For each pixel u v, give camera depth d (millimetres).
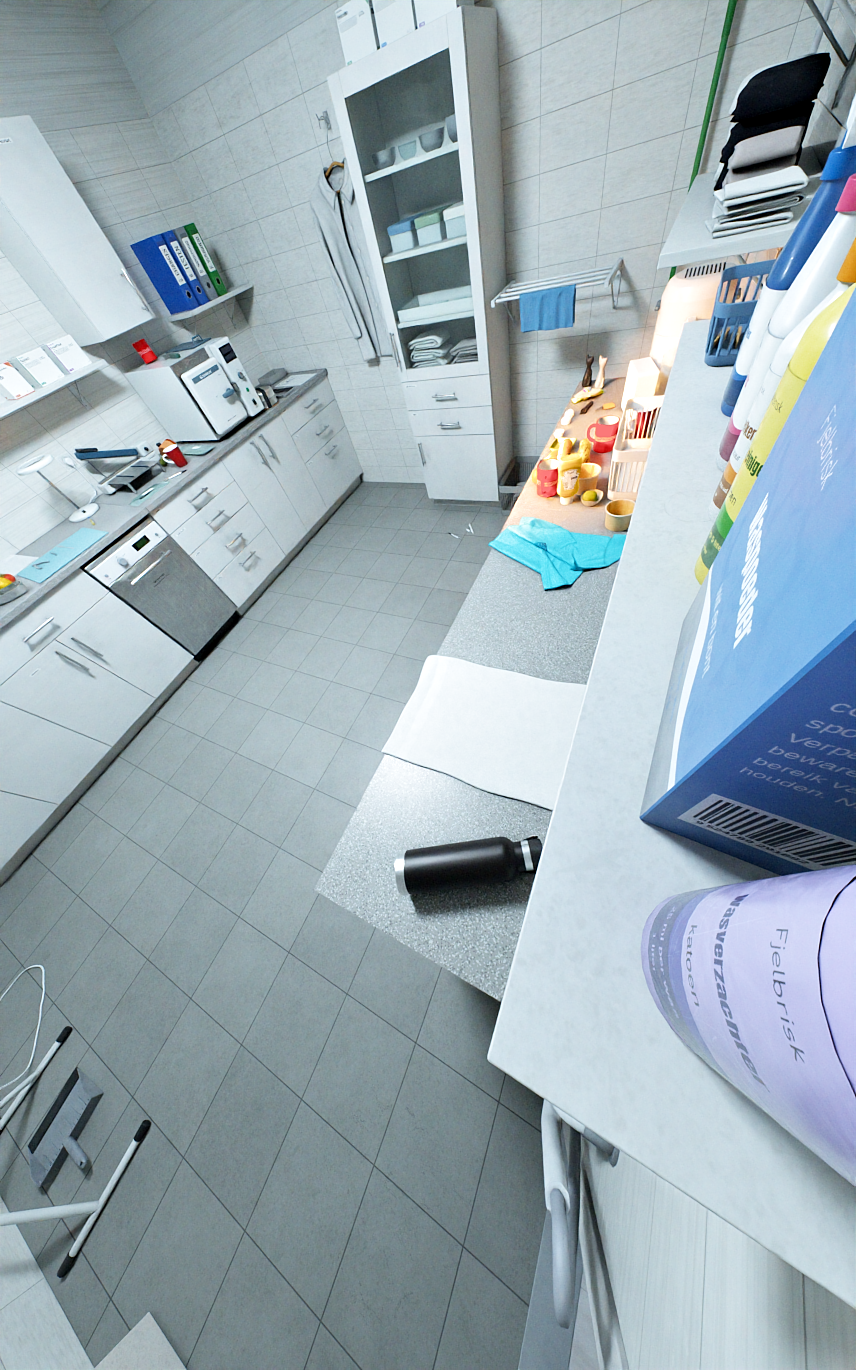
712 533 328
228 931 1534
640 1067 193
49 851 1937
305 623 2551
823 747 122
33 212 1609
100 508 2117
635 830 254
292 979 1392
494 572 1113
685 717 216
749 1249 281
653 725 292
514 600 1030
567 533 1125
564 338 2123
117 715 2116
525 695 848
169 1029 1384
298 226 2190
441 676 928
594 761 286
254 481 2528
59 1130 1281
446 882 614
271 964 1434
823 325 208
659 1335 361
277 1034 1308
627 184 1620
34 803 1874
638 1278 425
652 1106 185
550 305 1786
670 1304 356
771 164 760
